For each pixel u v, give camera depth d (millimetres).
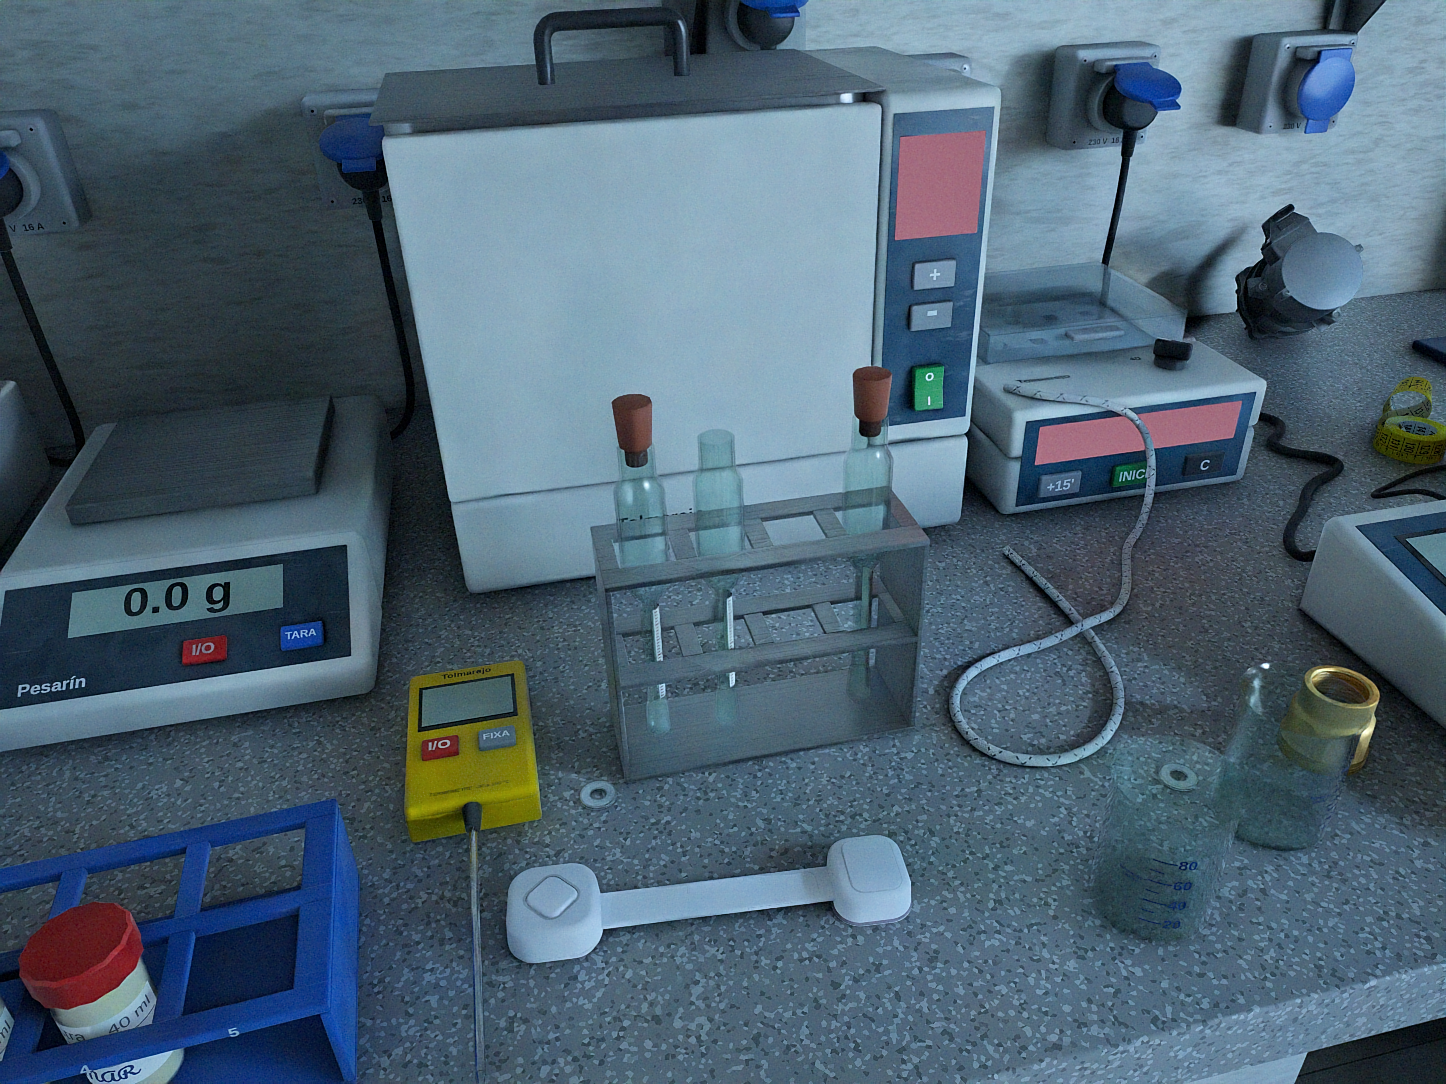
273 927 460
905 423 672
